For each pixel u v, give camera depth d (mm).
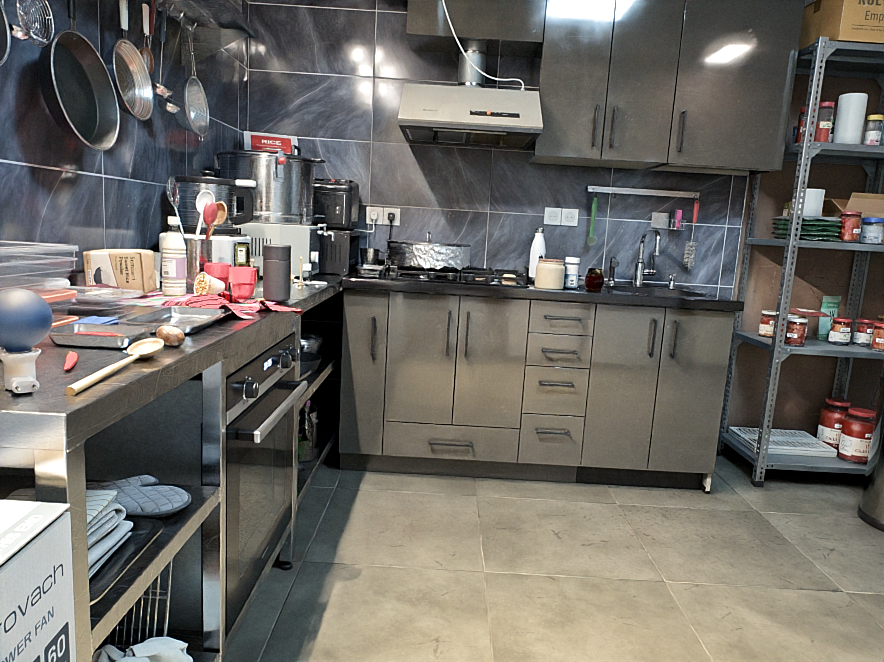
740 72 2794
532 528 2426
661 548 2330
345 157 3174
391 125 3149
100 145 1632
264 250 1820
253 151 2423
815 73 2680
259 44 3089
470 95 2765
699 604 1985
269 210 2465
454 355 2731
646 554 2279
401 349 2727
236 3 2226
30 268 1572
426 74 3110
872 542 2480
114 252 1706
